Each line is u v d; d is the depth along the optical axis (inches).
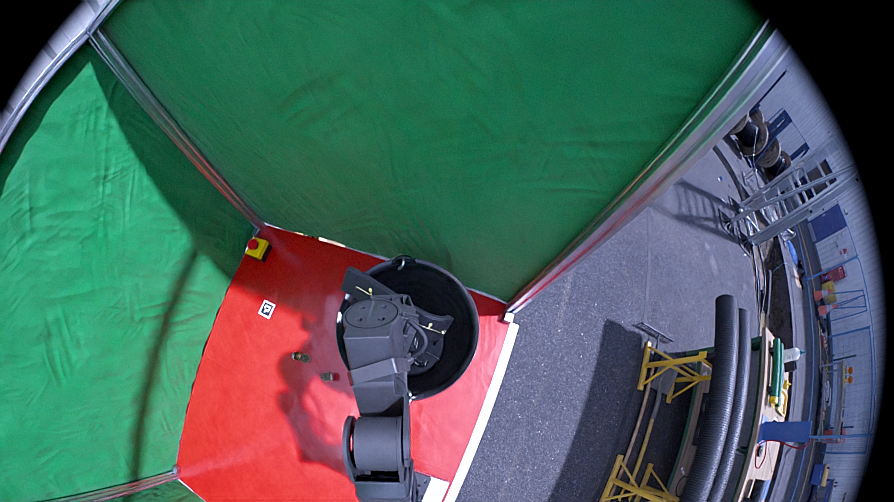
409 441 10.57
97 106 6.40
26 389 6.42
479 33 6.63
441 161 15.53
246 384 32.82
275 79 11.00
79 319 12.98
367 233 30.13
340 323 23.59
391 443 9.60
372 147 16.05
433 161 15.84
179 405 30.54
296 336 33.86
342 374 32.95
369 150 16.46
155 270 21.56
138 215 16.90
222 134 17.07
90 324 14.48
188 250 25.64
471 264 28.08
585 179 12.15
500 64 7.82
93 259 13.23
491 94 9.55
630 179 10.28
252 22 6.58
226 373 33.09
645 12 2.60
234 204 29.48
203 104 13.10
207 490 29.95
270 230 36.76
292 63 9.83
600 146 9.70
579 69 6.55
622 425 63.29
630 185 10.17
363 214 26.14
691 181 80.29
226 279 34.38
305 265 35.56
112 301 16.77
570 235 17.15
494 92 9.38
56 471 8.79
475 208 18.87
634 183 9.86
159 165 16.68
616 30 4.05
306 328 34.02
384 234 28.91
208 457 30.91
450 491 30.37
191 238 25.38
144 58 6.47
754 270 80.77
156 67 7.86
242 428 31.76
